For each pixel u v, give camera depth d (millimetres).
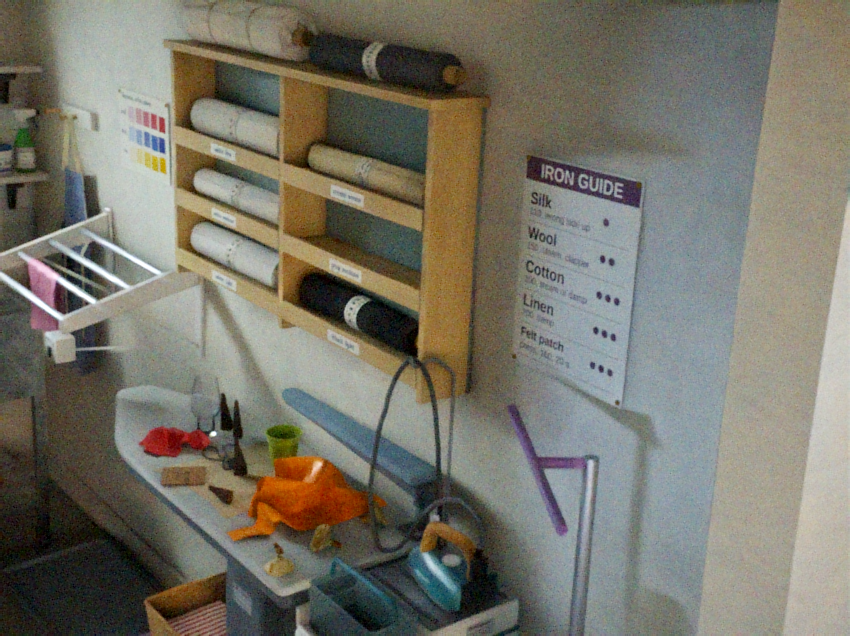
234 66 3174
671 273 2059
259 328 3305
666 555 2167
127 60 3741
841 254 1290
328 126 2847
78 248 4167
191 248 3360
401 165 2631
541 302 2331
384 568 2510
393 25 2605
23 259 3828
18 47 4413
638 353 2149
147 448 3003
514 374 2440
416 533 2647
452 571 2374
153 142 3666
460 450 2628
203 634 3160
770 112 1331
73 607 3913
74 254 3762
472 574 2327
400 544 2469
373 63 2496
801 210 1316
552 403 2357
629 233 2117
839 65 1256
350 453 3007
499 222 2410
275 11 2773
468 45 2410
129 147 3814
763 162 1347
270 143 2881
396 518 2727
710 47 1929
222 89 3246
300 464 2812
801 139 1304
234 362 3457
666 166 2035
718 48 1916
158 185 3698
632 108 2079
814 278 1315
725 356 1991
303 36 2787
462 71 2357
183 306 3681
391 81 2493
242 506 2752
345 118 2784
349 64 2570
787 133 1317
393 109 2625
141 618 3863
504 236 2403
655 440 2147
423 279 2416
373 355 2603
